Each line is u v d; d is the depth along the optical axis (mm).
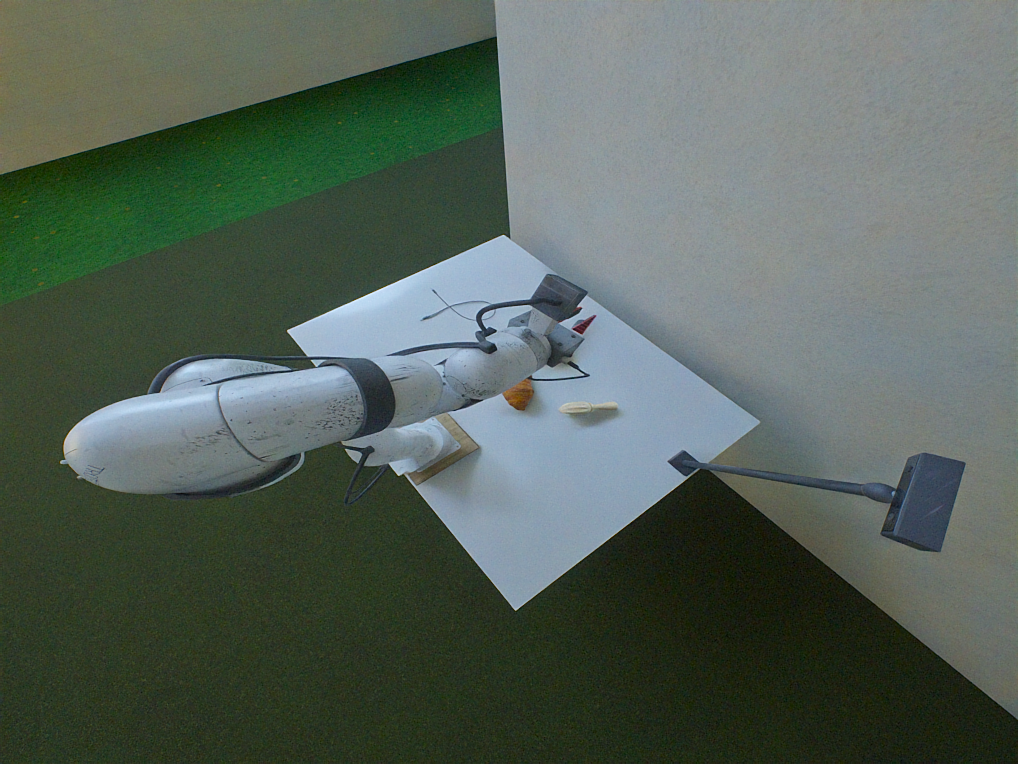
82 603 1206
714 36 355
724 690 1101
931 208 334
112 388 1587
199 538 1301
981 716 1073
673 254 634
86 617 1188
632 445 678
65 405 1548
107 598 1213
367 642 1157
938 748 1040
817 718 1071
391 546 1289
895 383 504
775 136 382
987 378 410
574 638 1162
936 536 239
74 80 2138
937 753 1035
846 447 689
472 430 692
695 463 603
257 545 1290
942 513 246
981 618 798
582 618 1188
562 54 494
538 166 727
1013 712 1053
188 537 1302
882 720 1069
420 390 207
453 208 2160
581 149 603
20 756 1030
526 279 875
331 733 1054
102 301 1819
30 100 2112
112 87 2247
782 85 345
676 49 388
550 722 1066
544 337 299
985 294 353
